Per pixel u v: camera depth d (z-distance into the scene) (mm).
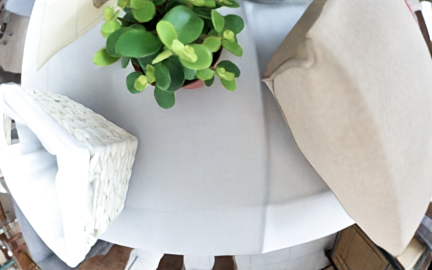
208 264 1075
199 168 223
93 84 242
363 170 51
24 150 190
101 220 182
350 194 72
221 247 230
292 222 206
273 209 209
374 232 59
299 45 62
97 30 232
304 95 69
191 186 228
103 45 232
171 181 233
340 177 73
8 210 2152
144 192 243
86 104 249
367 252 424
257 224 216
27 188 159
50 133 100
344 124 53
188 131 221
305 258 926
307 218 201
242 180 214
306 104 72
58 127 119
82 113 209
